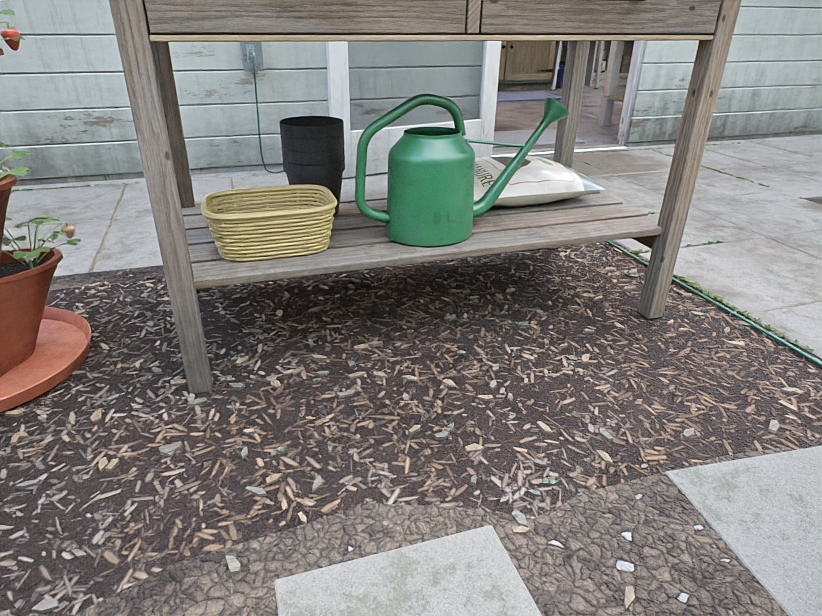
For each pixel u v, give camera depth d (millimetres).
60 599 759
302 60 2576
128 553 824
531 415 1116
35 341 1269
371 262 1177
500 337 1380
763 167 2936
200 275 1102
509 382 1214
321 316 1464
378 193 1605
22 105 2330
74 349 1291
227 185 2521
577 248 1905
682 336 1395
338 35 948
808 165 2985
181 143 1401
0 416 1094
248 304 1511
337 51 2364
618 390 1193
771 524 881
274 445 1031
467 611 748
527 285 1644
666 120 3313
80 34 2298
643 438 1060
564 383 1213
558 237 1310
